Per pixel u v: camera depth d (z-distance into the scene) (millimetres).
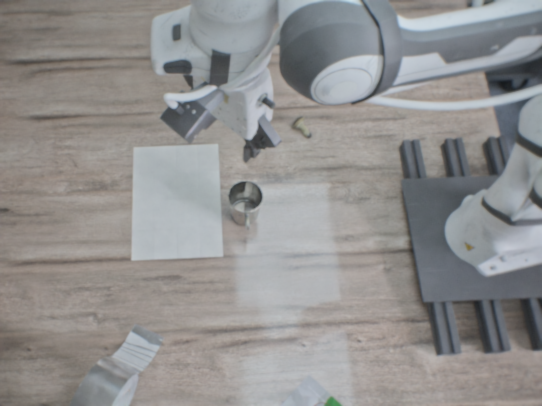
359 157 1310
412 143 1285
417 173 1257
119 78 1396
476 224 1081
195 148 1321
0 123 1349
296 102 1367
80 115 1357
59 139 1332
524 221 965
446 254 1172
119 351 1127
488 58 466
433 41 434
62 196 1277
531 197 886
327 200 1270
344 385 1119
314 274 1205
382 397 1111
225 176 1294
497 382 1120
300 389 1116
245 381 1123
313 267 1211
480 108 1359
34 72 1404
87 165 1306
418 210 1209
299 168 1300
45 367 1135
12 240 1238
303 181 1288
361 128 1339
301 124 1321
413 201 1217
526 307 1160
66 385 1122
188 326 1165
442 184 1232
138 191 1280
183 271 1209
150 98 1374
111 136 1335
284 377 1126
